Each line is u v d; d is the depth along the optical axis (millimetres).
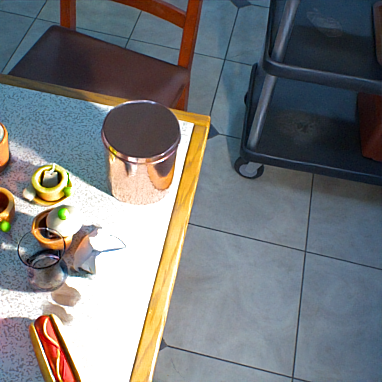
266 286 1612
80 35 1469
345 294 1618
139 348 708
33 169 838
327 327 1552
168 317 1530
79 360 668
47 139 901
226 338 1508
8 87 963
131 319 731
